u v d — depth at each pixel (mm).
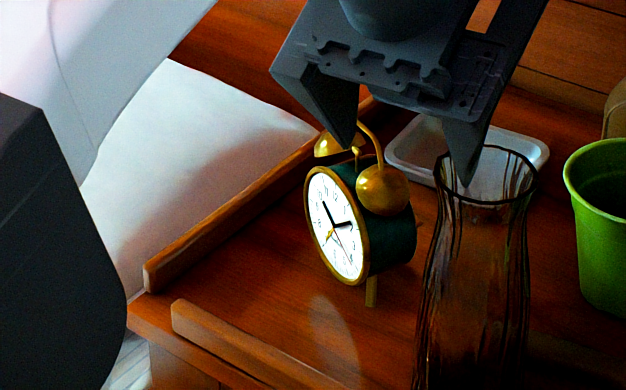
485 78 619
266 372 928
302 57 673
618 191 1009
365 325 990
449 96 623
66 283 409
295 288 1032
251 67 1511
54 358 416
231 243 1086
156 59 449
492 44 629
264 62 1491
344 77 636
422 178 1134
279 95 1499
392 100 633
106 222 1217
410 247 976
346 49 643
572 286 1016
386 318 995
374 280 998
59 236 398
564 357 924
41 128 375
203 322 959
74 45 405
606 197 1009
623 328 972
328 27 648
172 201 1251
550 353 928
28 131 371
